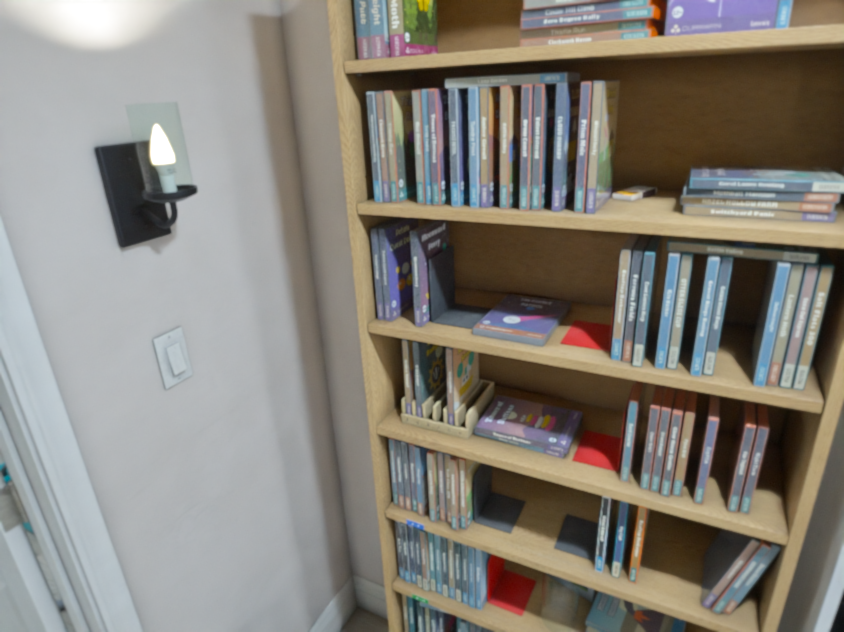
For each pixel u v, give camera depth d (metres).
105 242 0.981
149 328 1.085
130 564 1.118
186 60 1.075
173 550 1.214
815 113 0.864
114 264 1.002
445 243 1.117
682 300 0.829
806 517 0.830
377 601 1.910
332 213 1.416
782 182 0.738
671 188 1.001
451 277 1.145
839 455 0.912
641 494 0.961
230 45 1.163
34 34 0.833
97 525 1.022
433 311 1.090
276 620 1.584
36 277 0.886
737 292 1.012
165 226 0.996
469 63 0.827
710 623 0.982
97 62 0.923
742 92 0.899
